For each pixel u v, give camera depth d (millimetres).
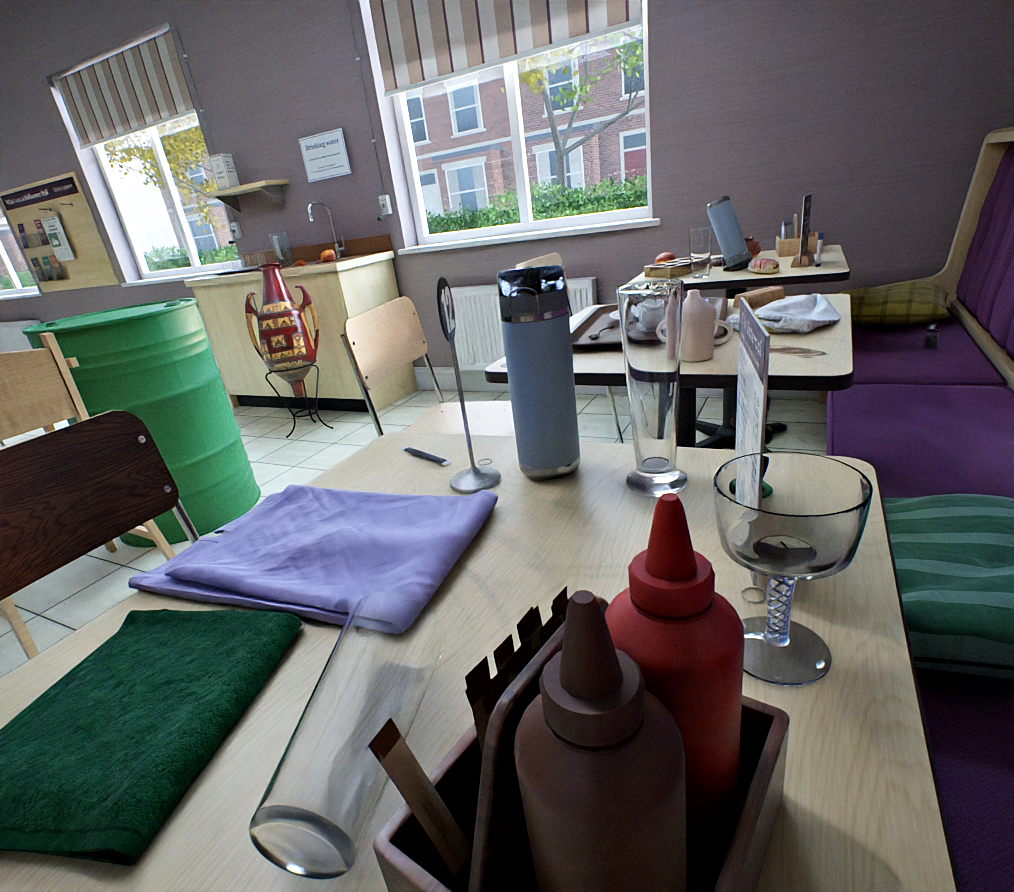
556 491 693
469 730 316
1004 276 1780
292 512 719
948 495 868
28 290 5977
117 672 471
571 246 3042
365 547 597
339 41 3161
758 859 272
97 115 4299
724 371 1021
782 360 1034
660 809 186
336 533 627
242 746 404
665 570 238
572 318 1643
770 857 294
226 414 2410
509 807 243
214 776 385
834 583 476
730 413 2357
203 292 3750
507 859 248
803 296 1344
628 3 2517
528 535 611
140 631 519
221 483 2367
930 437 1303
